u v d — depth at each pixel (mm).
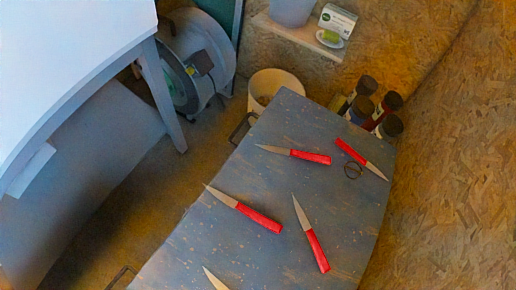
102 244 668
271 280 300
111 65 414
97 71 374
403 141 682
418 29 605
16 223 410
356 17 711
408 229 377
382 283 313
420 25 590
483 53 323
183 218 366
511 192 116
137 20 405
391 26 673
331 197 418
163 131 853
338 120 557
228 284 289
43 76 251
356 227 371
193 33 831
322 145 503
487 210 159
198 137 1108
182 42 791
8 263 249
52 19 226
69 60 294
